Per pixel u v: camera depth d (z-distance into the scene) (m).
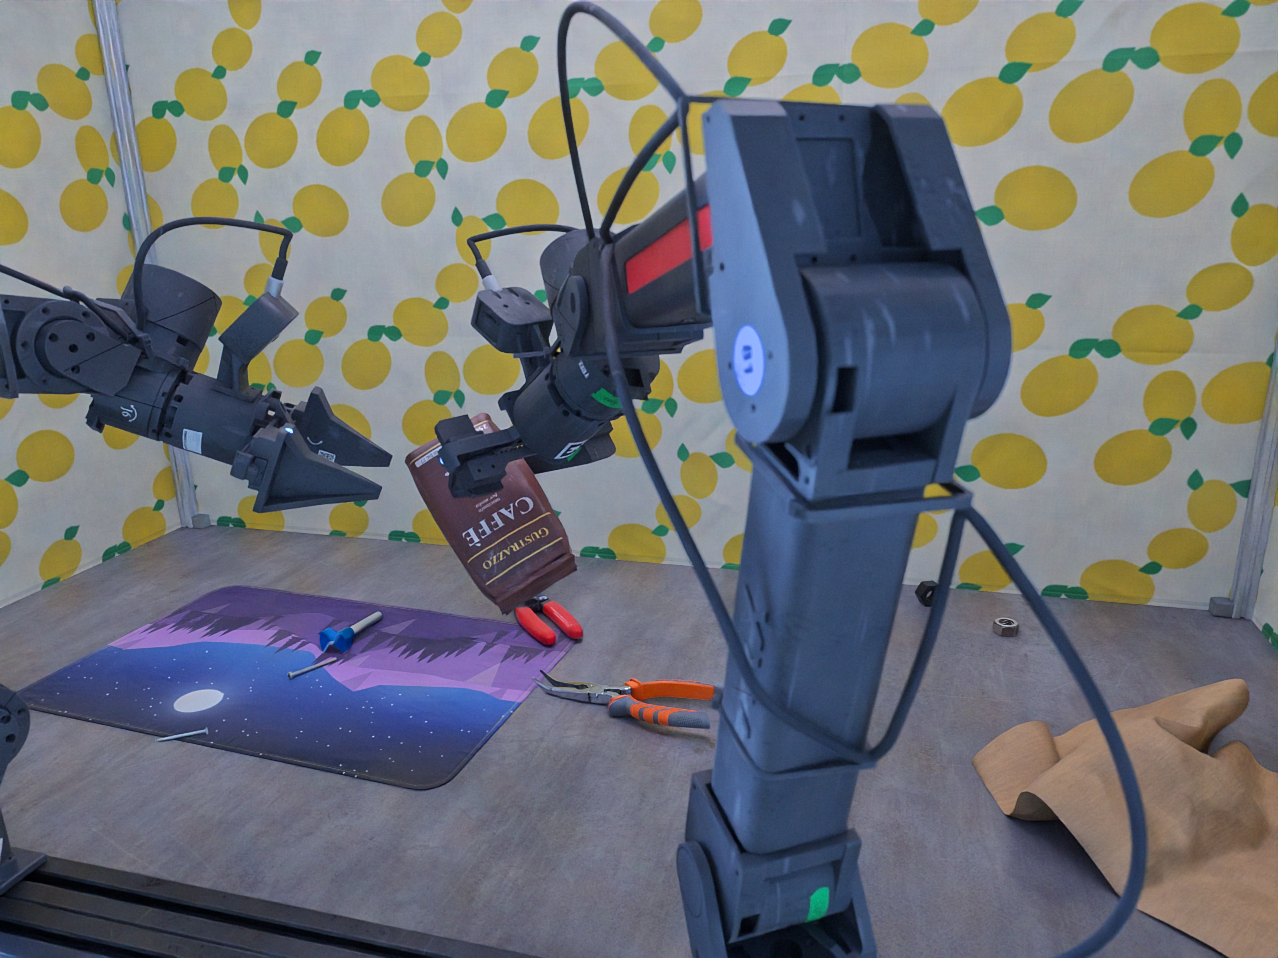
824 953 0.443
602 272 0.443
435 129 1.151
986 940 0.598
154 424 0.652
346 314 1.257
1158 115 0.946
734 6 1.022
